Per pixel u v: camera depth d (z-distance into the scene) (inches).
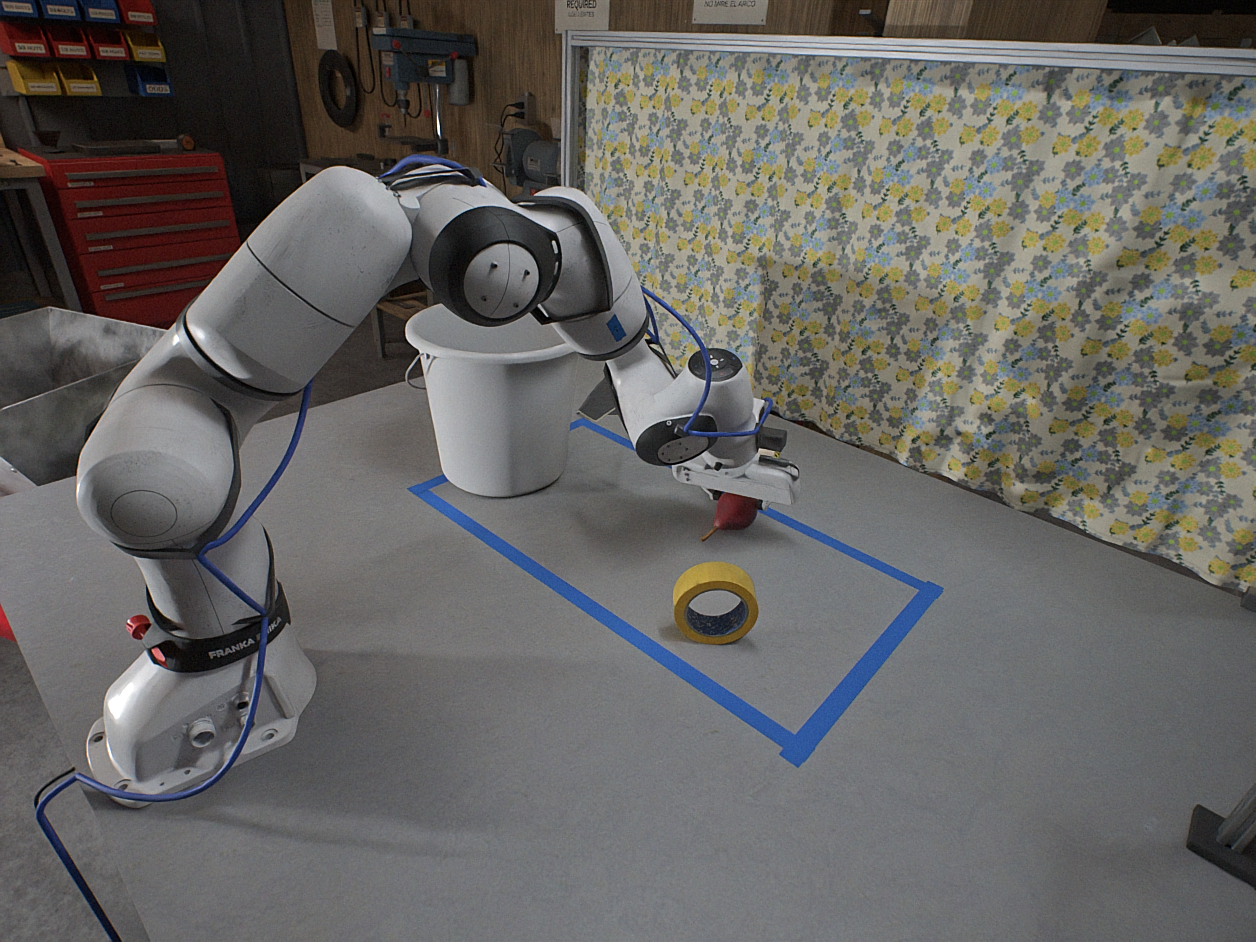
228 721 28.02
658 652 34.98
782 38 48.00
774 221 55.33
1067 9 59.55
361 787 27.55
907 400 52.77
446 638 34.96
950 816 27.96
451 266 22.16
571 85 62.26
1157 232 39.46
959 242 46.26
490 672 33.18
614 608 37.67
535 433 44.24
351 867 24.79
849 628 37.38
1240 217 36.58
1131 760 30.85
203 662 26.74
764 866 25.74
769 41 48.73
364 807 26.82
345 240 21.86
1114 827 27.92
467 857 25.37
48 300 142.21
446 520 43.91
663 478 50.08
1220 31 315.53
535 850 25.76
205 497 21.65
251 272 21.76
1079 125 39.95
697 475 42.92
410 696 31.64
